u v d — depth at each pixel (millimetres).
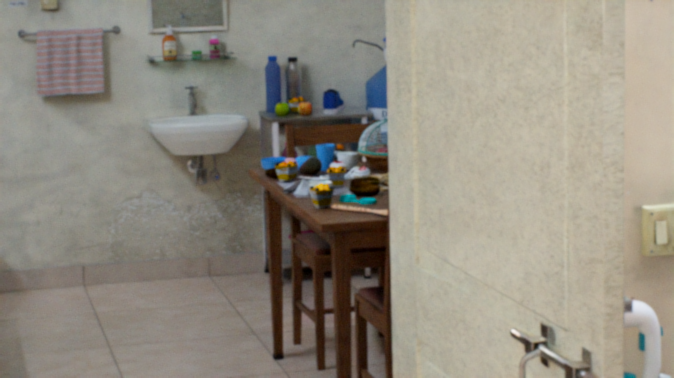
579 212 2263
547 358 2352
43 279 7684
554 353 2340
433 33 2820
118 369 6253
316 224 5154
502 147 2539
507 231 2544
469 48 2652
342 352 5228
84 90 7525
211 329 6834
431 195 2893
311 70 7845
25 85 7531
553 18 2311
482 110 2613
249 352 6451
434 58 2824
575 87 2246
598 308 2224
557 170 2335
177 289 7604
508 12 2475
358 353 5452
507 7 2478
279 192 5713
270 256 6251
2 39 7473
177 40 7667
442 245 2853
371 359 6301
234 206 7861
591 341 2254
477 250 2682
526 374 2501
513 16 2457
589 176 2222
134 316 7099
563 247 2334
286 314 7062
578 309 2290
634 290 3240
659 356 3144
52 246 7680
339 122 7920
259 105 7811
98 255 7739
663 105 3192
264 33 7761
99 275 7746
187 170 7777
